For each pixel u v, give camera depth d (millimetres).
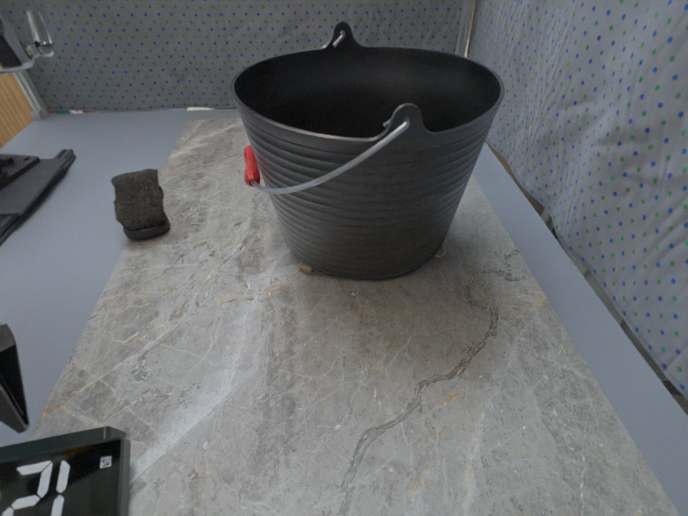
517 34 741
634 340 905
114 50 939
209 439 414
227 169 814
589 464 394
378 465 394
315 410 437
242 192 752
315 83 640
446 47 1002
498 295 559
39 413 437
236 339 506
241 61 986
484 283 576
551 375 466
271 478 386
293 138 414
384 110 676
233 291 567
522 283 575
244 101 531
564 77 616
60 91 1003
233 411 436
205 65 978
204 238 653
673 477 387
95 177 796
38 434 419
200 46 951
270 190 473
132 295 562
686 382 442
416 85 637
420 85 634
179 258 618
